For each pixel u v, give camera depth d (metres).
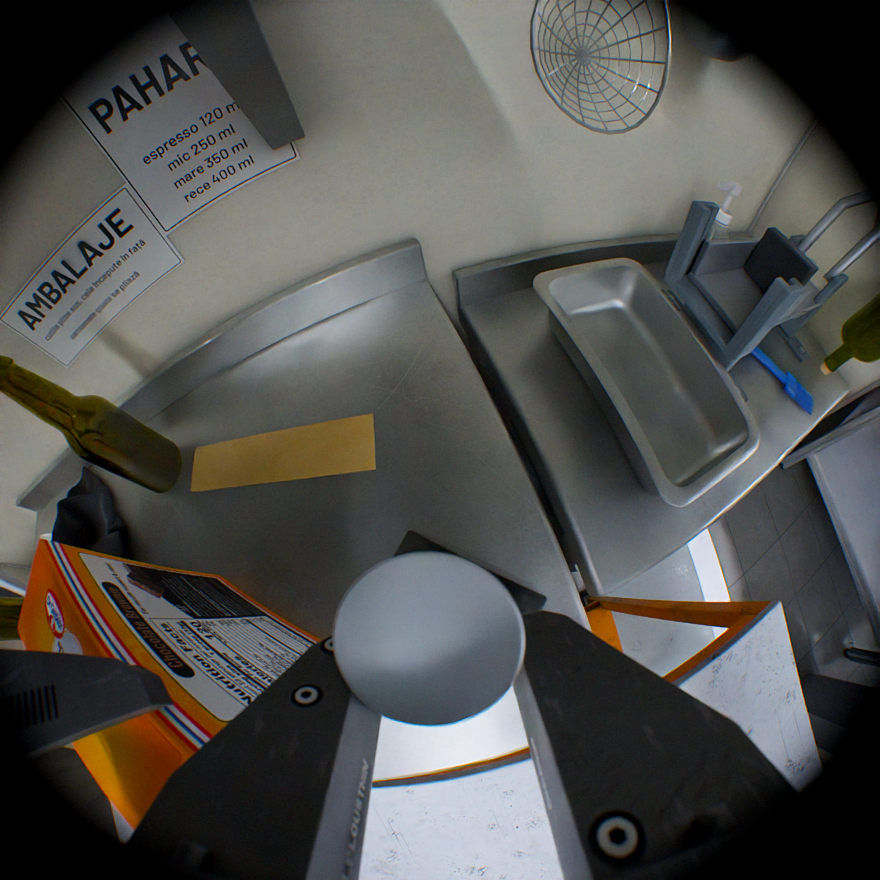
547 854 0.145
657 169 0.247
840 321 0.247
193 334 0.293
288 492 0.274
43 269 0.128
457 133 0.201
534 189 0.273
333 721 0.052
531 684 0.057
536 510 0.241
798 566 0.778
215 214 0.195
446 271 0.356
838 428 0.598
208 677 0.099
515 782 0.191
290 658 0.166
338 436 0.284
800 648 0.642
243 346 0.323
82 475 0.331
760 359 0.305
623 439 0.288
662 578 0.941
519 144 0.219
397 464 0.269
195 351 0.296
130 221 0.152
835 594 0.664
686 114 0.171
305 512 0.265
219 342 0.303
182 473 0.299
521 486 0.249
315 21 0.087
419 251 0.301
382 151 0.203
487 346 0.369
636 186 0.274
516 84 0.157
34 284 0.131
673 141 0.206
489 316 0.384
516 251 0.353
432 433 0.274
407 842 0.169
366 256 0.297
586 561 0.277
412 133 0.193
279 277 0.286
